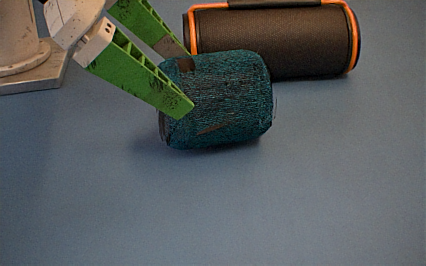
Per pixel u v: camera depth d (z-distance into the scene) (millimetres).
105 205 388
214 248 342
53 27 316
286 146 457
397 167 419
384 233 346
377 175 410
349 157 436
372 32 741
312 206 379
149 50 691
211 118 407
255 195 394
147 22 433
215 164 435
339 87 565
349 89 560
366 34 732
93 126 503
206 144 435
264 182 409
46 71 601
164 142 470
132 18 430
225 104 404
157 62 649
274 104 532
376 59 641
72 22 307
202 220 369
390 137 464
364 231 349
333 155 440
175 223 367
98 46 318
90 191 405
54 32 314
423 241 334
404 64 626
